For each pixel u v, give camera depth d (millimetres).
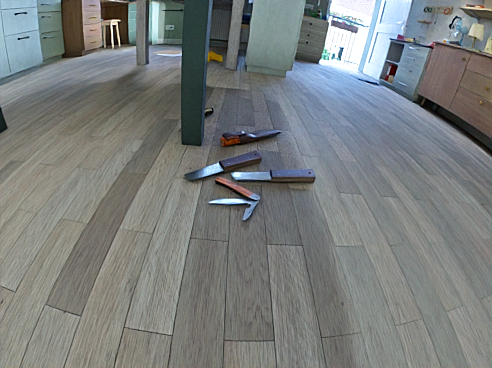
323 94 1473
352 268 381
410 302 322
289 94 1305
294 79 1761
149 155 589
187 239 392
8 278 241
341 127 974
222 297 314
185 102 576
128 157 569
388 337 272
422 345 254
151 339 245
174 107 898
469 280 357
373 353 253
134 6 2702
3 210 342
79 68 1543
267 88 1349
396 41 2459
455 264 395
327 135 866
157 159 579
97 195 439
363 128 1025
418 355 242
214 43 3539
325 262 387
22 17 1138
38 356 175
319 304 319
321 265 381
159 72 1442
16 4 1015
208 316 287
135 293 293
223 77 1461
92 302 264
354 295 335
